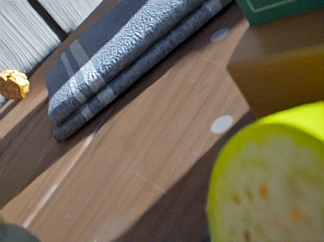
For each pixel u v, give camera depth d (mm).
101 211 192
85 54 328
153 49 271
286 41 126
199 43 264
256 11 142
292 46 121
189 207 156
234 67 137
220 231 95
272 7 137
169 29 269
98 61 283
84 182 223
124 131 238
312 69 120
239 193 85
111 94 270
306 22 127
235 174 85
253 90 140
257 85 137
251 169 80
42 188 249
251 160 79
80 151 257
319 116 67
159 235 155
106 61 269
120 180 201
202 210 151
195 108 208
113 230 175
